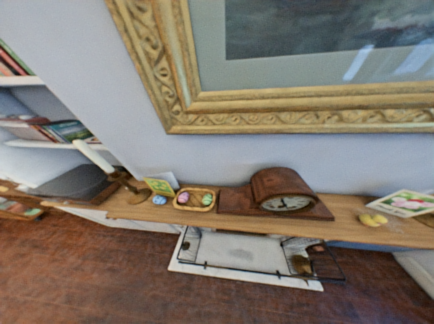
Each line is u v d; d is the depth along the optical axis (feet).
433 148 0.973
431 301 2.696
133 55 0.582
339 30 0.535
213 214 1.347
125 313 2.574
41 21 0.636
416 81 0.626
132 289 2.883
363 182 1.382
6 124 1.887
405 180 1.289
